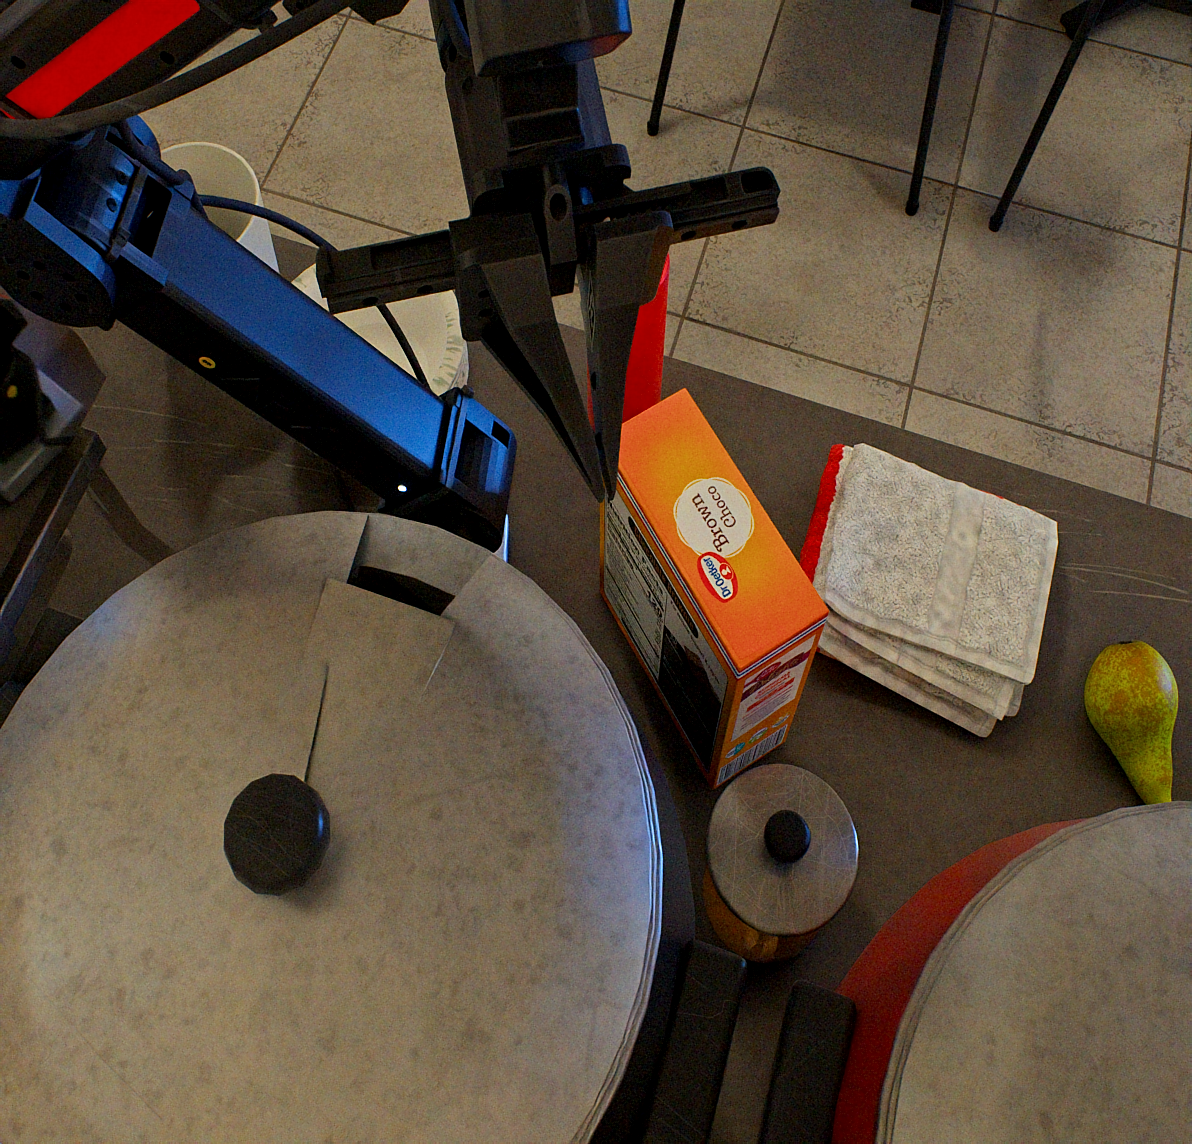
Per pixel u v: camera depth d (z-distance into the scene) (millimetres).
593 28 366
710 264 2158
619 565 807
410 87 2325
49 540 695
